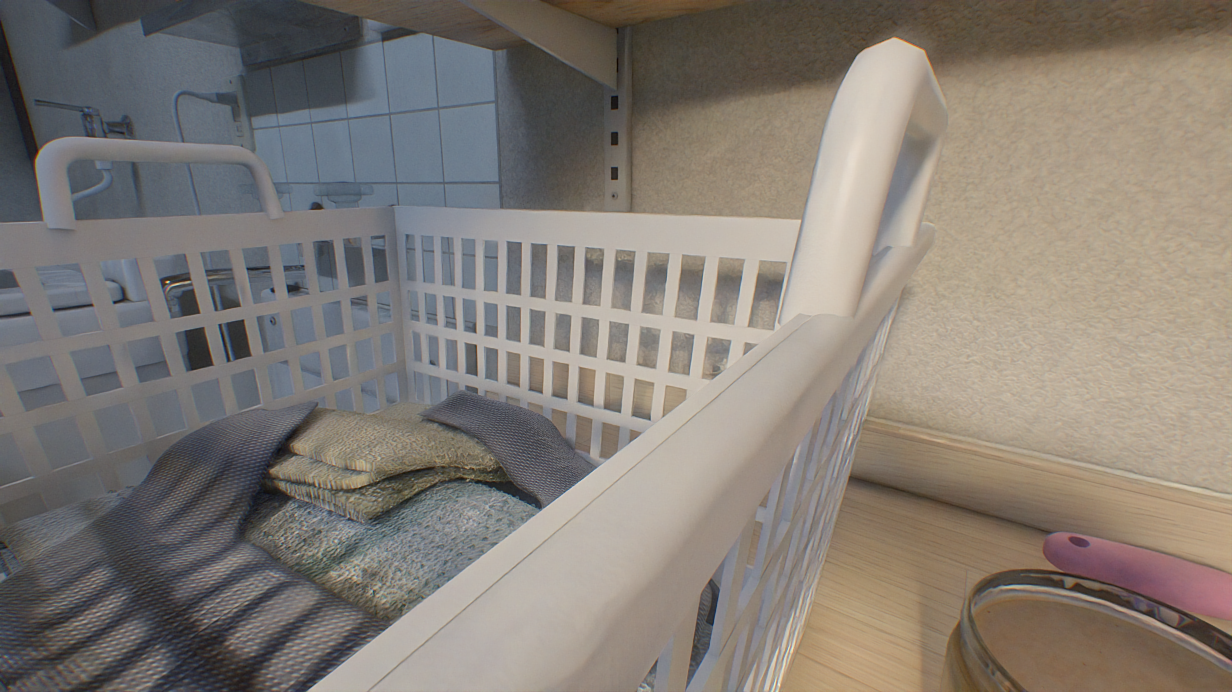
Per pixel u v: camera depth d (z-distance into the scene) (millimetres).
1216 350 339
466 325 719
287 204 925
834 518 289
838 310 89
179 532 243
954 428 425
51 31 1377
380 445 276
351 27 726
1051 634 203
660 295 550
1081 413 380
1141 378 359
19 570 225
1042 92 357
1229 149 319
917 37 387
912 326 427
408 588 202
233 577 208
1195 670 190
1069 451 388
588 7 438
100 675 169
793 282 92
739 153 475
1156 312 349
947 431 429
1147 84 331
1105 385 370
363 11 446
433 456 276
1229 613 293
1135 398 363
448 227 435
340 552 230
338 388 430
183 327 345
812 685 275
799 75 434
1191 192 330
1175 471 361
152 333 332
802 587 218
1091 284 363
